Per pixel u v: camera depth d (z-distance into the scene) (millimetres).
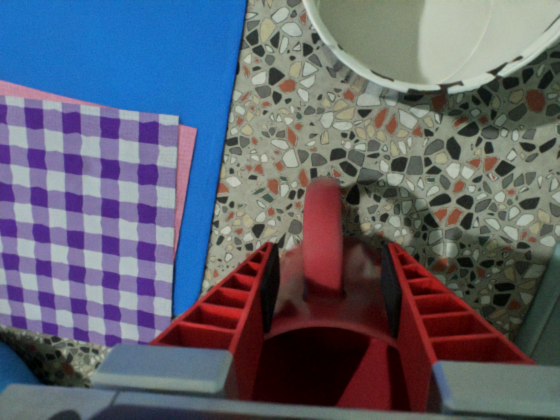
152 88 209
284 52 196
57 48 212
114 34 205
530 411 66
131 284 241
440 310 109
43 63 215
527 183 194
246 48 198
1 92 223
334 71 194
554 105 183
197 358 81
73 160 226
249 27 195
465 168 196
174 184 219
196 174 218
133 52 206
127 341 255
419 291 117
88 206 232
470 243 206
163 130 212
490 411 67
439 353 90
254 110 206
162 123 211
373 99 195
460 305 102
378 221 211
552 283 199
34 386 70
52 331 264
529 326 209
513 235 201
